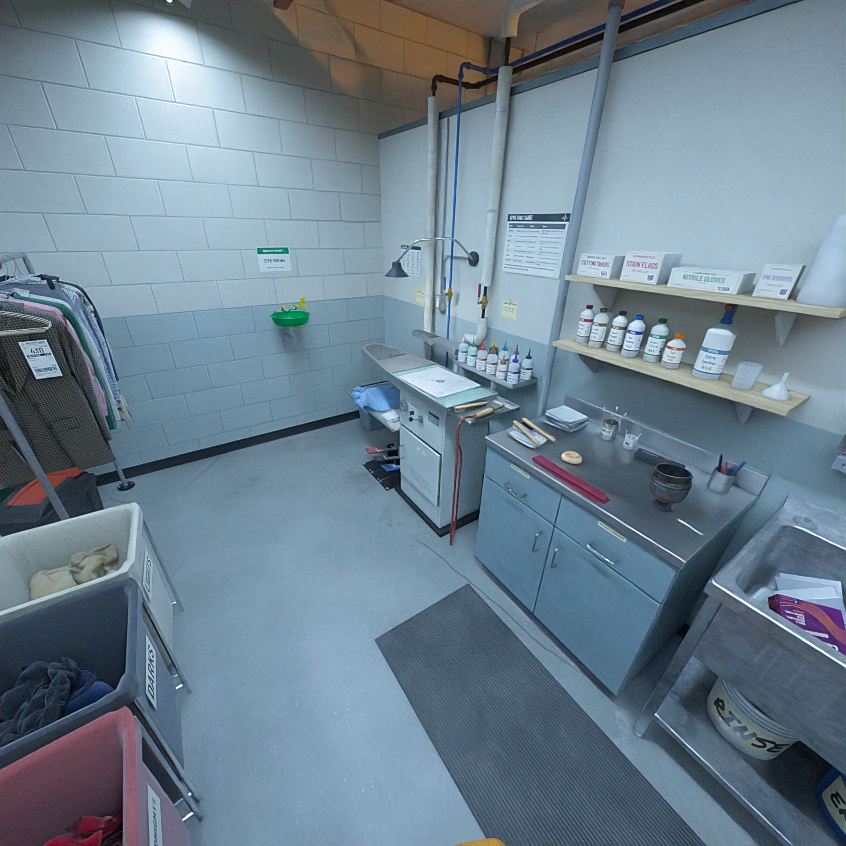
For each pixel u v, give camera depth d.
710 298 1.245
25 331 1.363
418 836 1.245
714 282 1.274
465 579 2.156
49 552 1.509
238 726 1.506
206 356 2.899
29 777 0.844
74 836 0.884
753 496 1.446
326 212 2.966
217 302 2.796
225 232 2.653
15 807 0.851
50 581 1.370
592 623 1.552
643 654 1.487
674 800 1.336
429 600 2.030
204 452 3.177
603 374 1.877
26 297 1.579
